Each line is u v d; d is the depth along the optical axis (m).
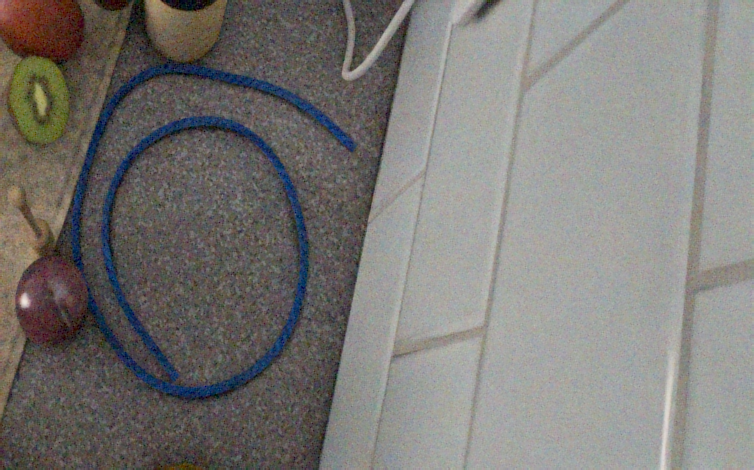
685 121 0.177
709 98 0.172
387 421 0.334
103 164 0.502
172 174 0.498
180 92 0.514
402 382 0.328
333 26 0.523
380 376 0.363
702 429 0.145
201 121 0.501
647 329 0.170
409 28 0.506
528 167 0.257
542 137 0.252
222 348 0.464
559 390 0.200
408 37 0.502
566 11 0.261
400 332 0.351
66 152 0.501
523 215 0.251
